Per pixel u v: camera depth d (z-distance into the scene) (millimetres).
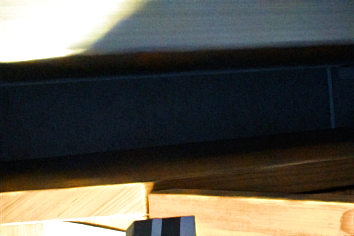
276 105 1305
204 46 737
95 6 688
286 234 480
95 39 687
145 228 213
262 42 766
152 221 216
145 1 710
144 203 586
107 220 626
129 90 1187
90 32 686
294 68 1290
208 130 1246
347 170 671
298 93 1326
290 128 1317
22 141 1112
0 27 650
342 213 446
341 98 1351
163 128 1211
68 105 1143
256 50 783
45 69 814
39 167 870
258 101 1290
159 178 600
